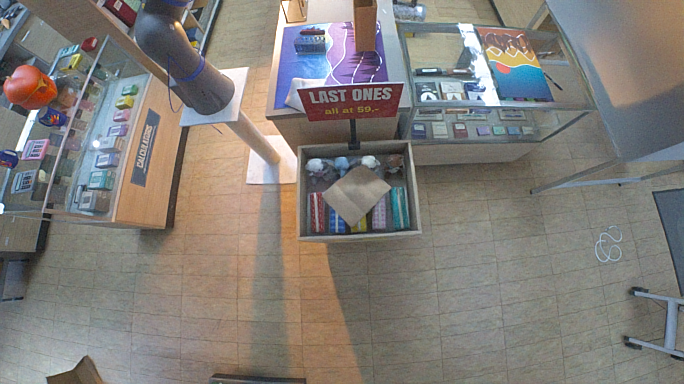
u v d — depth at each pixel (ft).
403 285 5.294
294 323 5.078
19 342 4.683
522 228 5.591
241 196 5.929
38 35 5.117
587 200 5.752
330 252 5.528
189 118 3.301
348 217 3.566
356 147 3.681
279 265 5.450
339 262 5.462
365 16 2.877
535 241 5.489
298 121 3.479
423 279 5.322
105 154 4.171
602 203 5.717
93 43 3.552
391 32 3.623
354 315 5.124
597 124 6.443
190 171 6.150
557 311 4.983
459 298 5.176
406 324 5.046
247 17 7.858
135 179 4.551
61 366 4.578
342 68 3.404
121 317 5.028
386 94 2.408
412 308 5.145
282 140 6.303
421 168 6.072
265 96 6.773
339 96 2.404
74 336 4.832
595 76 3.564
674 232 5.380
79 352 4.717
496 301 5.123
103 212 3.974
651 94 2.676
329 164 3.666
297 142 4.170
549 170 6.017
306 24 3.712
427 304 5.161
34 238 5.171
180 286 5.288
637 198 5.730
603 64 3.368
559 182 4.808
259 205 5.858
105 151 4.269
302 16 3.750
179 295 5.227
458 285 5.260
